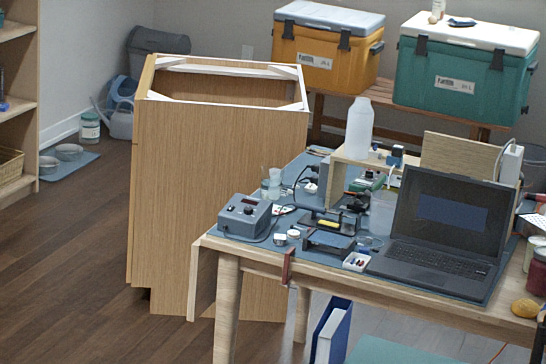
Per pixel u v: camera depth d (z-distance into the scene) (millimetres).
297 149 3936
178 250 4079
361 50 5520
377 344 3763
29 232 4741
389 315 4338
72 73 5826
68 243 4676
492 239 3059
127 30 6294
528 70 5323
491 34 5354
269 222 3204
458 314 2880
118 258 4587
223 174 3966
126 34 6293
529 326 2812
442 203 3100
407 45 5397
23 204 5007
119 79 6071
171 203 4005
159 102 3854
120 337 3997
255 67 4423
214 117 3881
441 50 5337
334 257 3050
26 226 4794
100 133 5965
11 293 4227
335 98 6265
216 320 3254
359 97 5587
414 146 6155
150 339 4003
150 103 3855
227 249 3099
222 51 6452
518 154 3124
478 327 2936
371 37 5564
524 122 5877
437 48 5342
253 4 6276
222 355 3290
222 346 3278
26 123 5031
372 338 3798
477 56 5277
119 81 6060
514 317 2847
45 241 4674
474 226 3073
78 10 5739
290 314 4273
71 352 3872
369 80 5734
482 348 4161
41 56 5505
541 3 5640
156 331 4060
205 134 3905
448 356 4083
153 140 3908
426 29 5345
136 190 3978
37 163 5091
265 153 3938
